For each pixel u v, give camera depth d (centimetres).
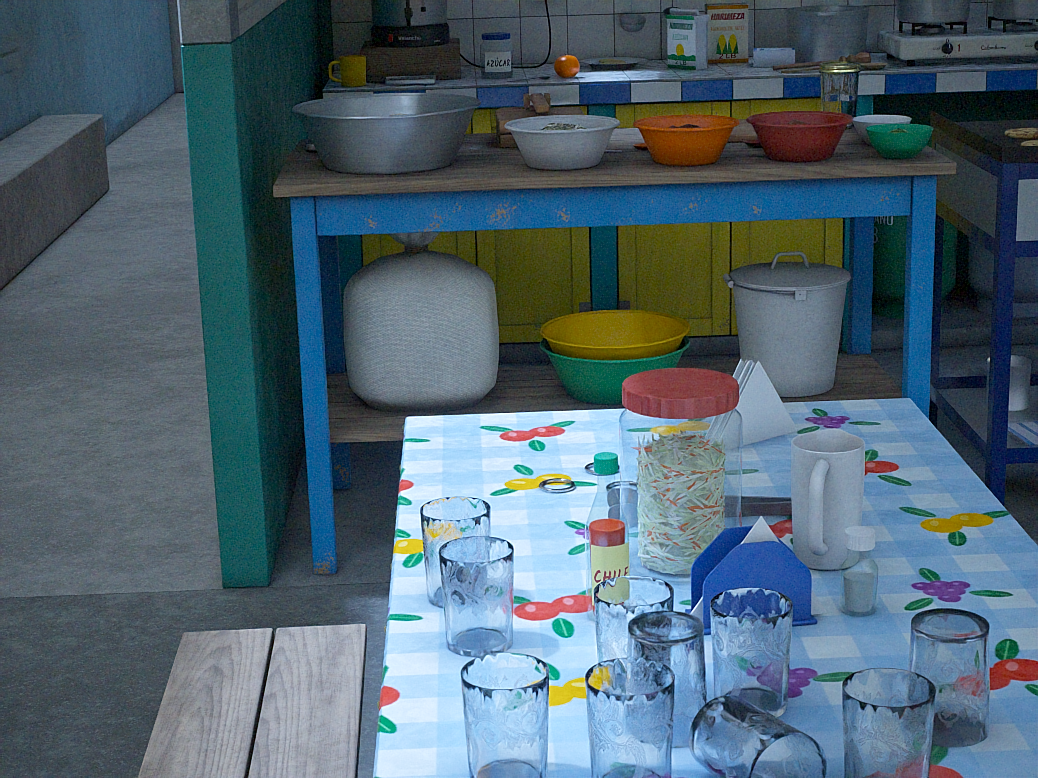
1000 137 408.6
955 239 578.2
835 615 182.8
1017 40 550.5
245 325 377.6
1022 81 544.1
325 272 439.3
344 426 402.4
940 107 601.8
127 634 370.6
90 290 684.2
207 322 377.2
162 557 412.2
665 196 380.6
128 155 1018.6
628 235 555.9
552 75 557.6
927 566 194.8
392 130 375.9
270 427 407.0
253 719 232.1
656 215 381.6
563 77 548.8
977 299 592.0
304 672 245.3
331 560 398.4
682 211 381.6
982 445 401.2
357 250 553.9
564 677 170.6
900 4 561.7
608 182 375.5
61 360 585.1
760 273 415.6
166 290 680.5
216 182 369.5
